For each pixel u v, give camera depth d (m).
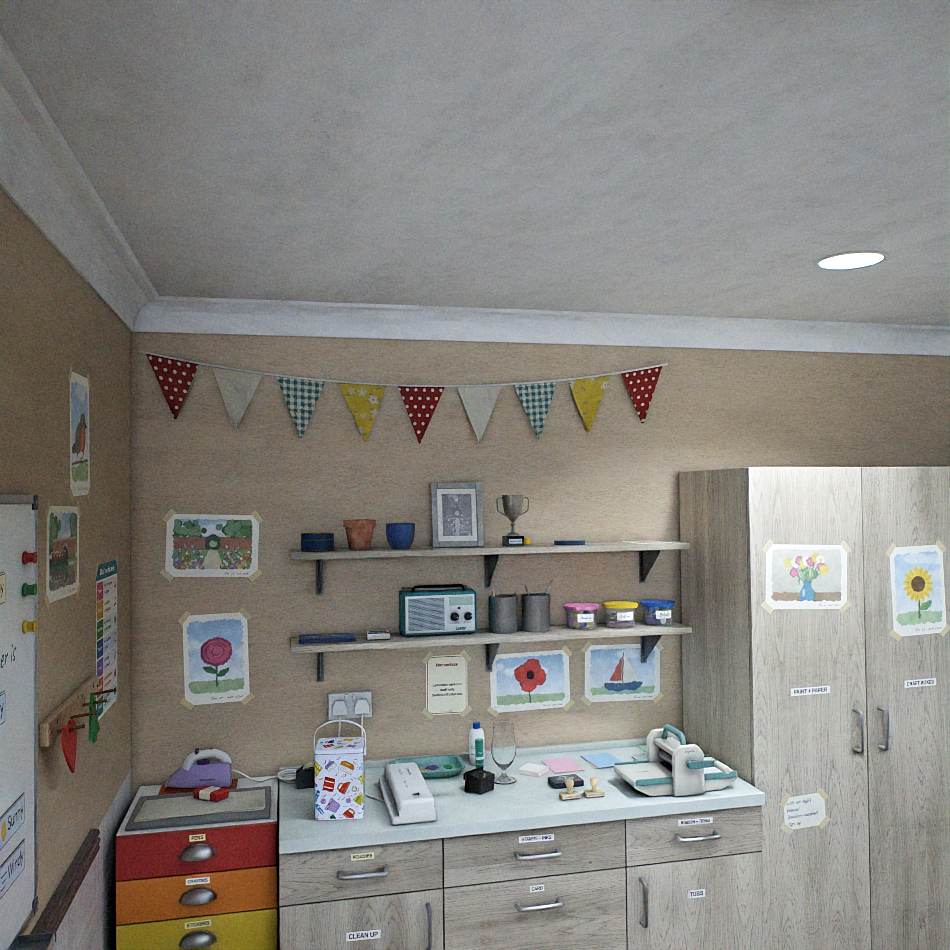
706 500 3.047
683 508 3.223
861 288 2.795
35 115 1.441
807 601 2.806
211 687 2.884
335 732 2.971
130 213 1.980
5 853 1.496
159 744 2.843
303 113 1.476
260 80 1.357
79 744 2.103
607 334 3.222
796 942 2.762
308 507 2.974
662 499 3.269
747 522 2.781
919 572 2.904
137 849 2.386
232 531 2.915
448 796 2.677
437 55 1.287
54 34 1.213
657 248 2.316
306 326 2.977
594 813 2.545
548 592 3.050
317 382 2.963
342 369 3.014
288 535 2.956
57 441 1.917
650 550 3.164
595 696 3.185
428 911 2.410
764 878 2.743
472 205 1.956
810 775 2.790
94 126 1.515
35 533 1.686
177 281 2.604
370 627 3.009
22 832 1.595
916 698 2.887
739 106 1.468
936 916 2.880
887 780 2.853
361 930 2.403
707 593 3.043
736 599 2.848
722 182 1.828
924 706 2.893
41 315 1.793
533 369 3.170
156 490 2.865
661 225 2.117
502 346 3.146
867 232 2.191
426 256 2.368
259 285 2.666
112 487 2.535
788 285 2.745
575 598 3.180
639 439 3.255
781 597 2.785
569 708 3.162
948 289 2.820
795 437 3.403
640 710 3.224
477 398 3.089
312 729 2.954
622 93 1.416
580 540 3.037
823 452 3.429
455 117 1.500
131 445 2.851
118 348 2.639
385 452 3.039
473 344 3.122
